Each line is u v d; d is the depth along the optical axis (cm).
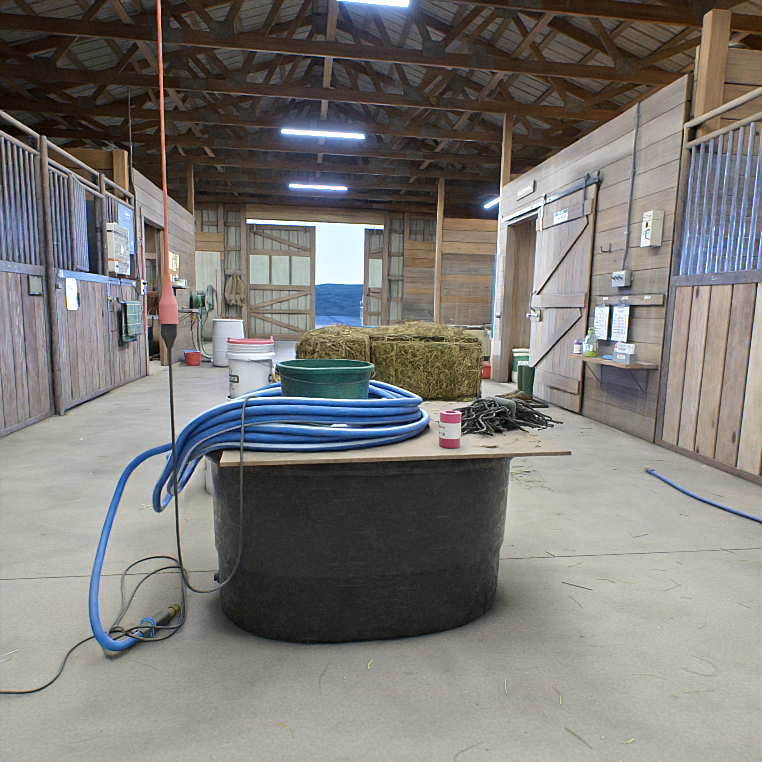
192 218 1017.2
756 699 138.3
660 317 401.8
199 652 151.8
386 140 1393.3
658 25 669.1
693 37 666.3
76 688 136.6
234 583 160.4
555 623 170.0
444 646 157.1
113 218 606.2
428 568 156.8
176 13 650.8
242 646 154.9
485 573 168.6
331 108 1262.2
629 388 440.0
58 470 312.1
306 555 150.7
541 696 137.5
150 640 153.7
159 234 818.3
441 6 779.1
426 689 139.1
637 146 430.6
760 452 313.7
